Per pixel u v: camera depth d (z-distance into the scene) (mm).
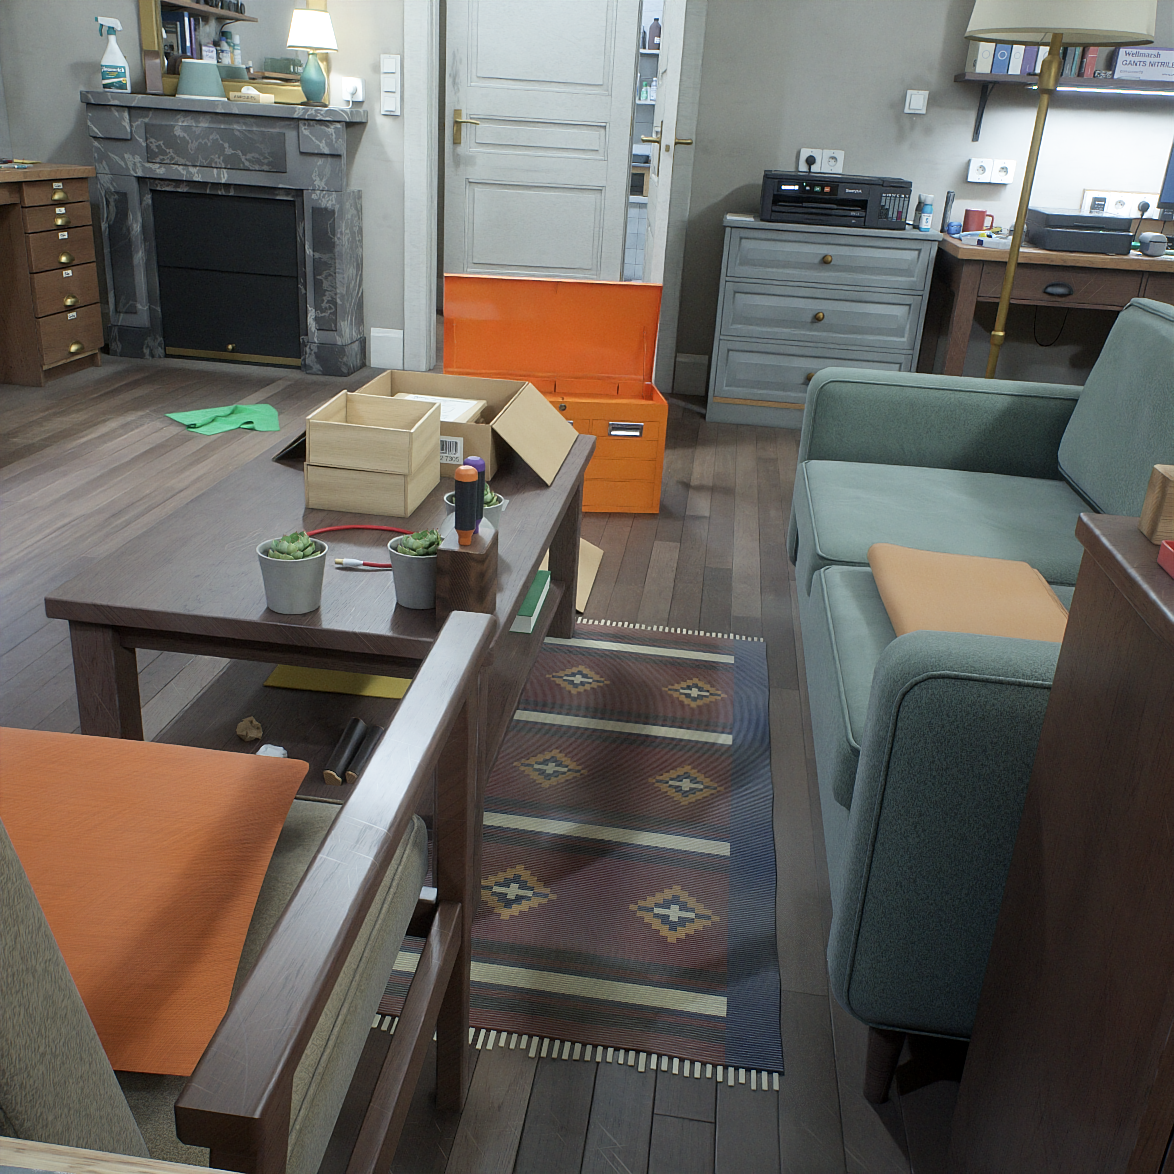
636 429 3347
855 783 1274
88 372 4721
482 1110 1346
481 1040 1443
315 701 1946
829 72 4500
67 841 977
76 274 4553
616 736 2170
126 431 3938
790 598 2882
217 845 1025
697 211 4748
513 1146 1302
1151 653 845
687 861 1815
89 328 4683
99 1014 876
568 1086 1386
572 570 2504
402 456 1858
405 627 1495
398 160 4835
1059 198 4552
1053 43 2455
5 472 3447
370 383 2329
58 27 4831
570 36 6035
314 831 1160
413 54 4664
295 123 4591
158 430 3974
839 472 2357
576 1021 1480
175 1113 617
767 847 1863
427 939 1165
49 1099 496
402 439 1848
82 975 891
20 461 3556
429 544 1528
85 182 4553
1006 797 1161
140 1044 872
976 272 4019
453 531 1502
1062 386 2476
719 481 3798
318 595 1526
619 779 2029
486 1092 1371
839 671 1535
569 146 6233
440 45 6282
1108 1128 838
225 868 1012
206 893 979
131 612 1509
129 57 4835
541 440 2232
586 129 6213
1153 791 817
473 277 3419
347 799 868
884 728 1179
